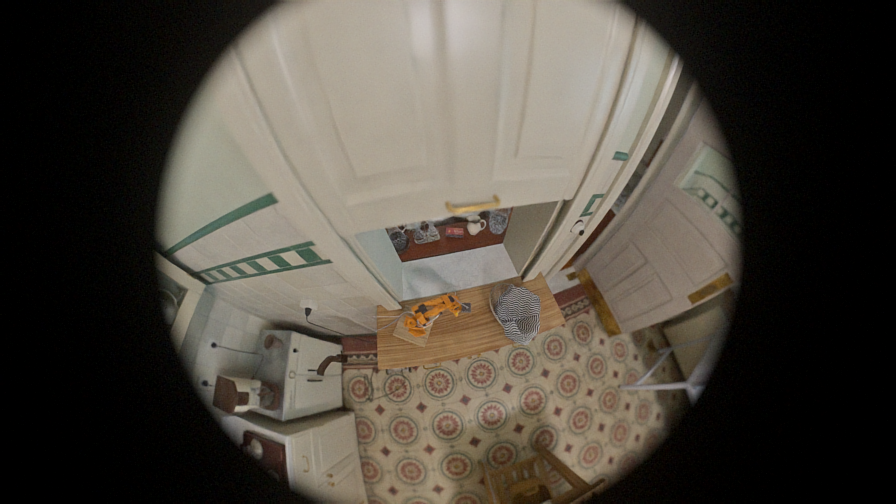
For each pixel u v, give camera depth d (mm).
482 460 733
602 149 302
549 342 1362
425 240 1117
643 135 292
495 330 740
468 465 714
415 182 333
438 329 760
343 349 1377
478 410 1038
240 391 324
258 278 470
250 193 247
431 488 571
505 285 892
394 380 1223
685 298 535
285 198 251
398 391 1158
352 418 867
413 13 113
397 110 216
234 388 300
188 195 157
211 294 472
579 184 409
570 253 799
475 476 640
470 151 295
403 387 1185
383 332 750
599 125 266
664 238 713
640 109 245
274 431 336
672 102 723
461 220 1406
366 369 1274
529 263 807
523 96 227
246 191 239
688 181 564
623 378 945
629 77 158
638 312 940
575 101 228
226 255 333
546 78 197
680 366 711
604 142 287
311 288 598
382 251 680
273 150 180
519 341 669
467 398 1115
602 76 181
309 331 1171
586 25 112
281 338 764
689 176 487
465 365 1311
